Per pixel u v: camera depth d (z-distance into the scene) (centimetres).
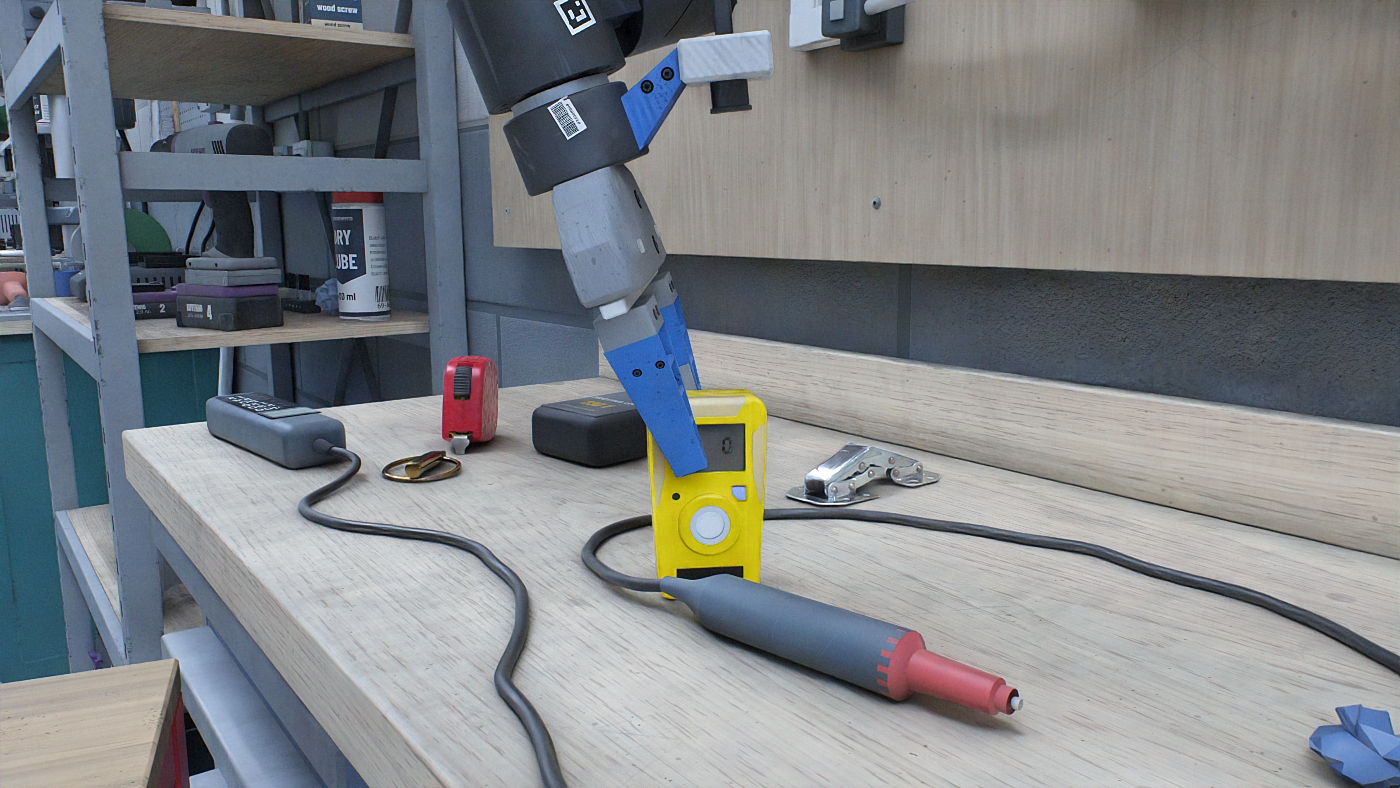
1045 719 33.7
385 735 34.9
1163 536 52.6
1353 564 48.3
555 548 51.4
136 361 113.6
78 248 253.2
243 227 125.4
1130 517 55.9
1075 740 32.3
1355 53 46.1
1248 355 55.1
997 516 56.2
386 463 69.6
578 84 40.1
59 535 183.2
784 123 76.5
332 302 141.2
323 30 124.4
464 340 135.8
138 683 47.1
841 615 36.3
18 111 175.7
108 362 112.0
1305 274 48.6
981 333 69.0
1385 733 29.2
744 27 79.1
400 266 154.2
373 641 40.3
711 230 85.0
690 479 43.4
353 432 79.8
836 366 77.9
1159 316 58.8
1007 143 61.0
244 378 241.7
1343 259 47.3
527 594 44.0
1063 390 62.2
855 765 30.9
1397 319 49.4
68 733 42.6
